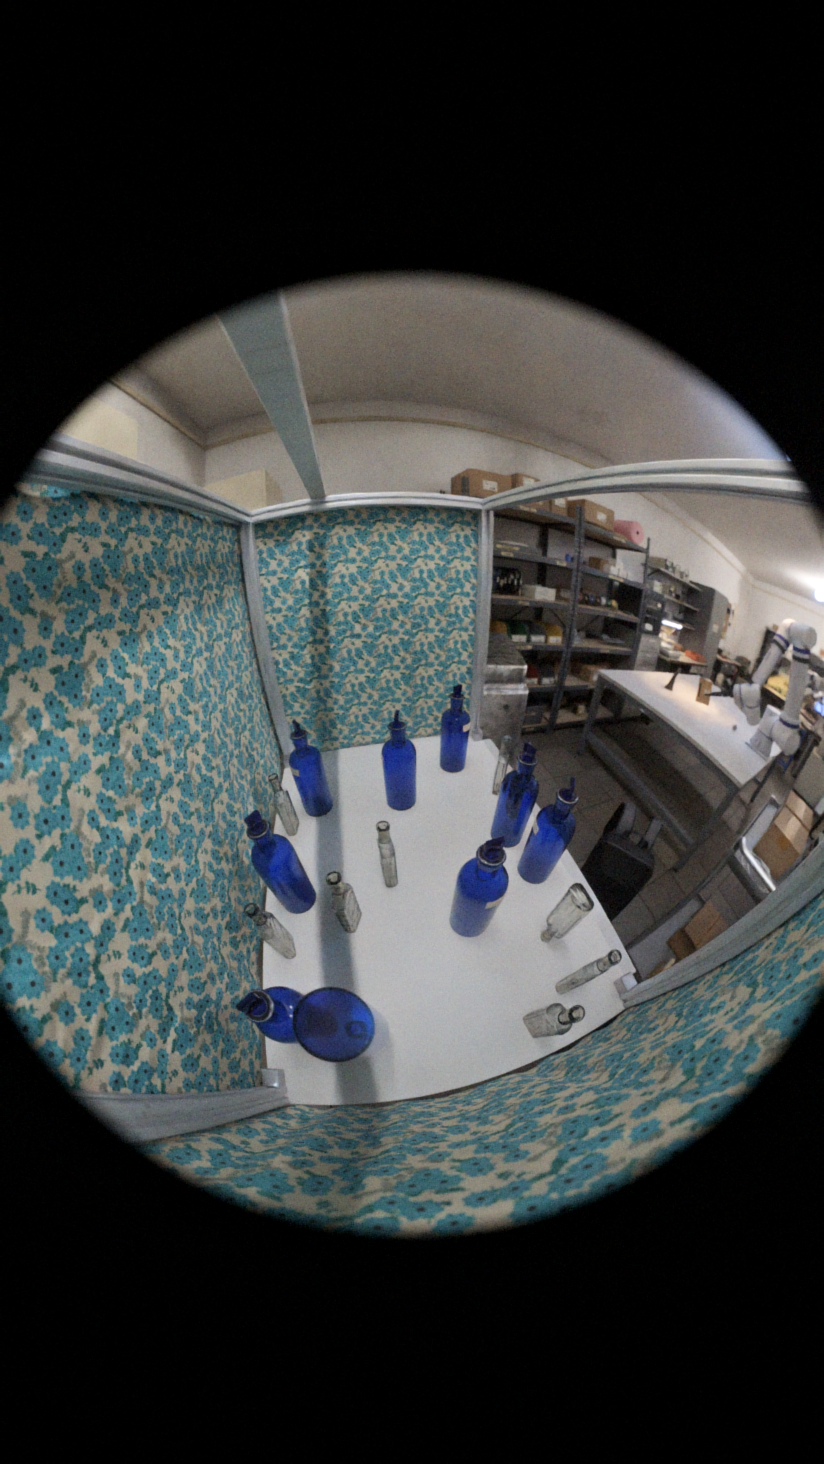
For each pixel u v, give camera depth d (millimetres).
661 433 629
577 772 2015
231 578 463
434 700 863
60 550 73
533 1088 147
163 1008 137
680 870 1203
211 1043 171
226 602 454
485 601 687
